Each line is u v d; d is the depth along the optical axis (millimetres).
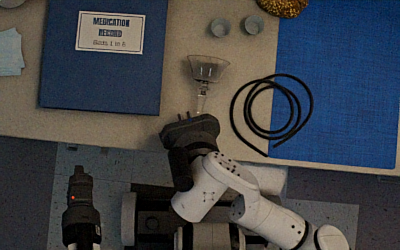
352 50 1266
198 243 1455
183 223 1917
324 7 1272
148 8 1217
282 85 1252
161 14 1217
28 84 1227
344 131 1249
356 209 2141
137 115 1233
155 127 1232
